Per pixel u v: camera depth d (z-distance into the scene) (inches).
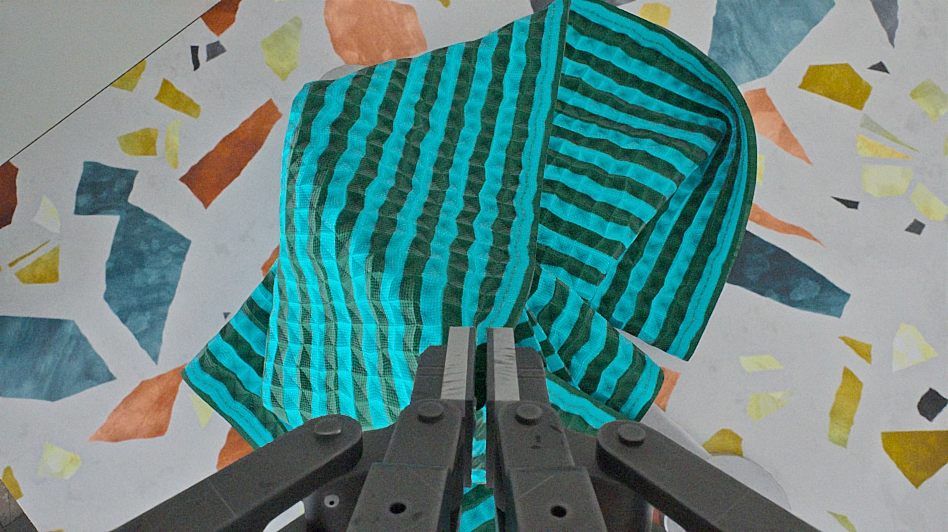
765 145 10.04
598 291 9.50
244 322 9.26
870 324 9.73
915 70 10.16
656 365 8.96
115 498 9.50
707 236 9.39
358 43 10.25
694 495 3.78
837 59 10.19
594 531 3.23
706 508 3.68
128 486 9.52
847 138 10.05
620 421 4.51
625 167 9.30
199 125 10.11
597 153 9.44
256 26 10.29
